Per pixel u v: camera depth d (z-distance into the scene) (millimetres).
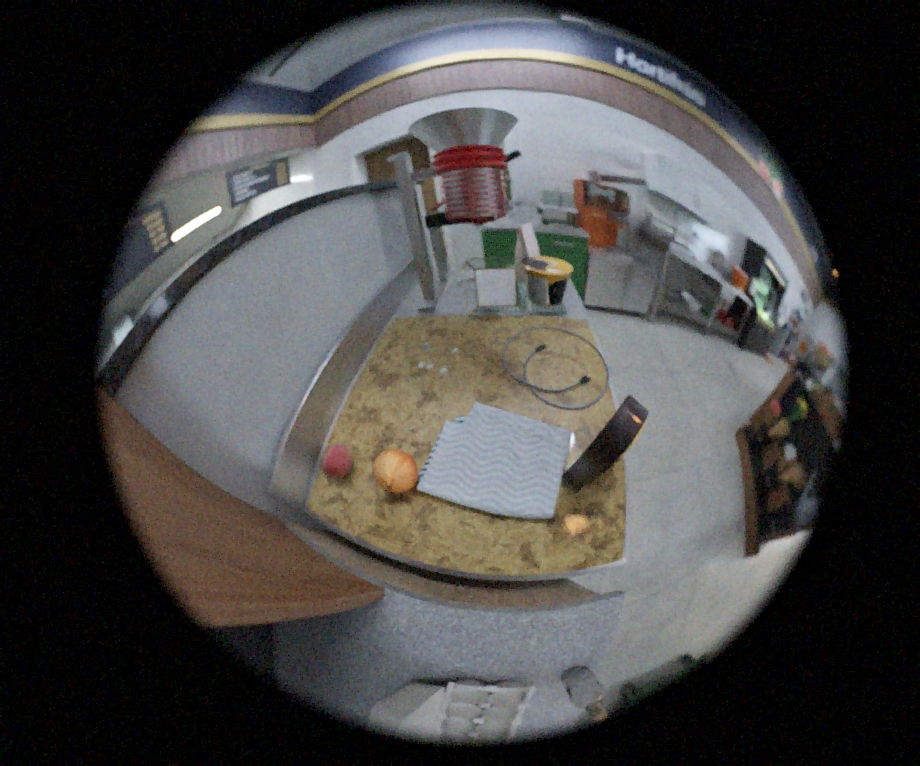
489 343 507
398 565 283
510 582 265
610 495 249
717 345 1368
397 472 264
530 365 449
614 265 1463
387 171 1573
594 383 398
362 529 251
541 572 189
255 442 204
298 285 296
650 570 399
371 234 494
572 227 1355
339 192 294
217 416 126
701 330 1588
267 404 245
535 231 1430
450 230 2055
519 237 593
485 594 191
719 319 1405
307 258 299
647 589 300
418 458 340
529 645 65
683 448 852
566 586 195
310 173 1185
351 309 481
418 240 510
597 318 1824
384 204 507
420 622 107
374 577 173
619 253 1452
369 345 543
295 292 293
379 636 71
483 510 262
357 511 273
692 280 1563
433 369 472
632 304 1688
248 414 197
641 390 1239
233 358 167
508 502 264
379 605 120
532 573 190
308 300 333
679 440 902
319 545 198
